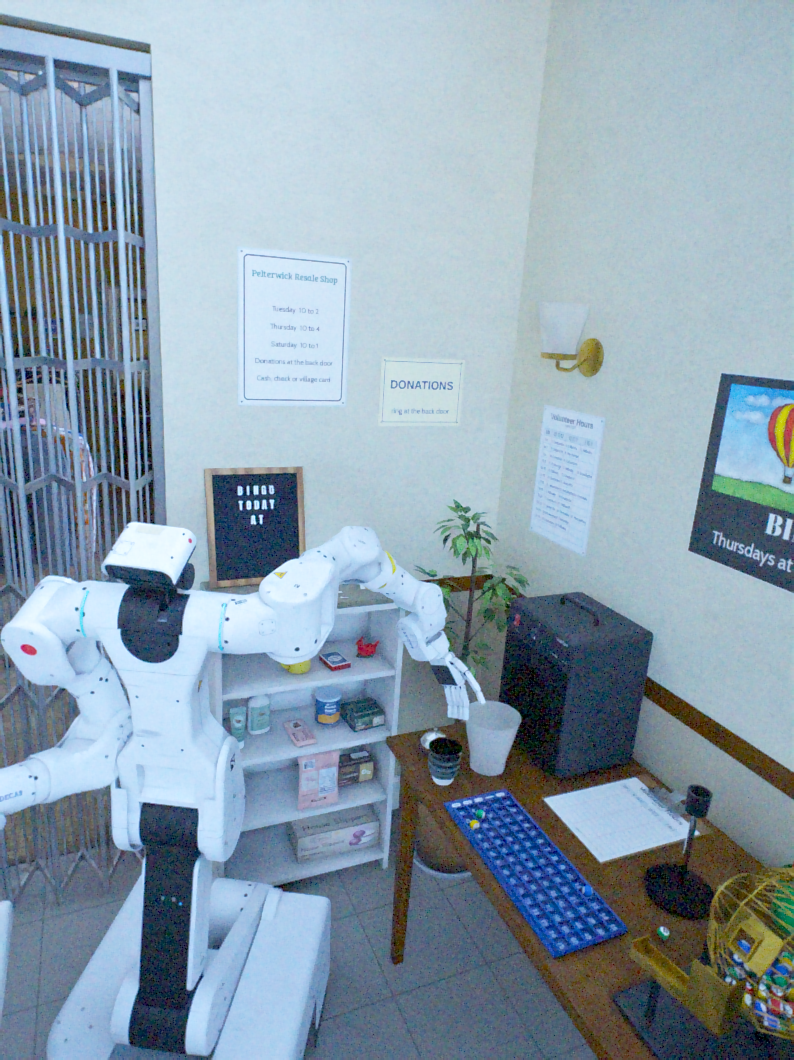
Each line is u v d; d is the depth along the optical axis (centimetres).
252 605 117.9
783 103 143.3
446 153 210.3
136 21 171.5
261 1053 142.2
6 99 401.5
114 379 711.2
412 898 231.6
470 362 233.1
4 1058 174.8
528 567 238.2
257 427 211.4
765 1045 111.0
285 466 218.3
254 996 154.0
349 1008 193.1
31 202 177.8
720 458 162.2
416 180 209.1
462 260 221.9
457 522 248.9
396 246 212.4
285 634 119.6
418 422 231.4
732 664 163.0
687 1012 116.0
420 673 261.4
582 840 155.3
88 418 818.3
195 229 189.6
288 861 234.9
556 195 212.8
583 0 196.7
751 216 151.6
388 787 233.8
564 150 208.1
